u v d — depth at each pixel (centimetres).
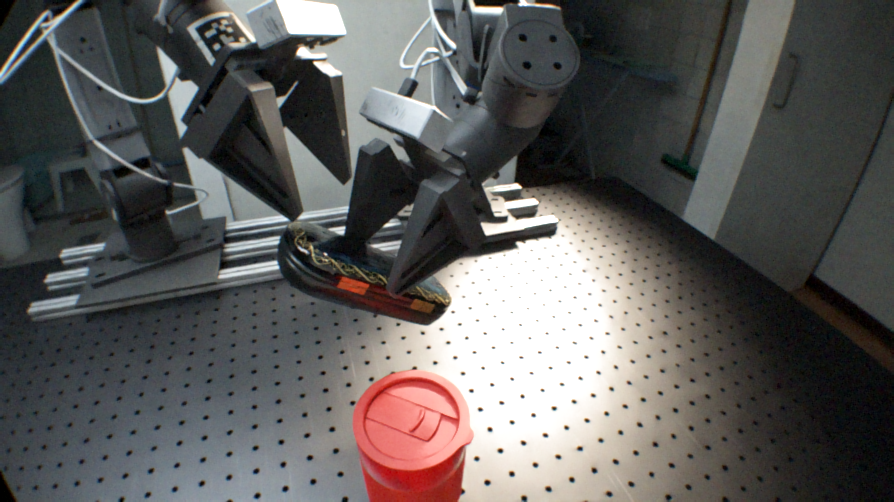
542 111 32.5
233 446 40.1
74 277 57.3
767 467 39.4
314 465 39.1
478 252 69.9
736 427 43.5
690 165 230.1
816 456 40.1
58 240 222.4
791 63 122.1
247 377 47.2
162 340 51.0
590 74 295.5
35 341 48.8
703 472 39.3
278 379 47.3
